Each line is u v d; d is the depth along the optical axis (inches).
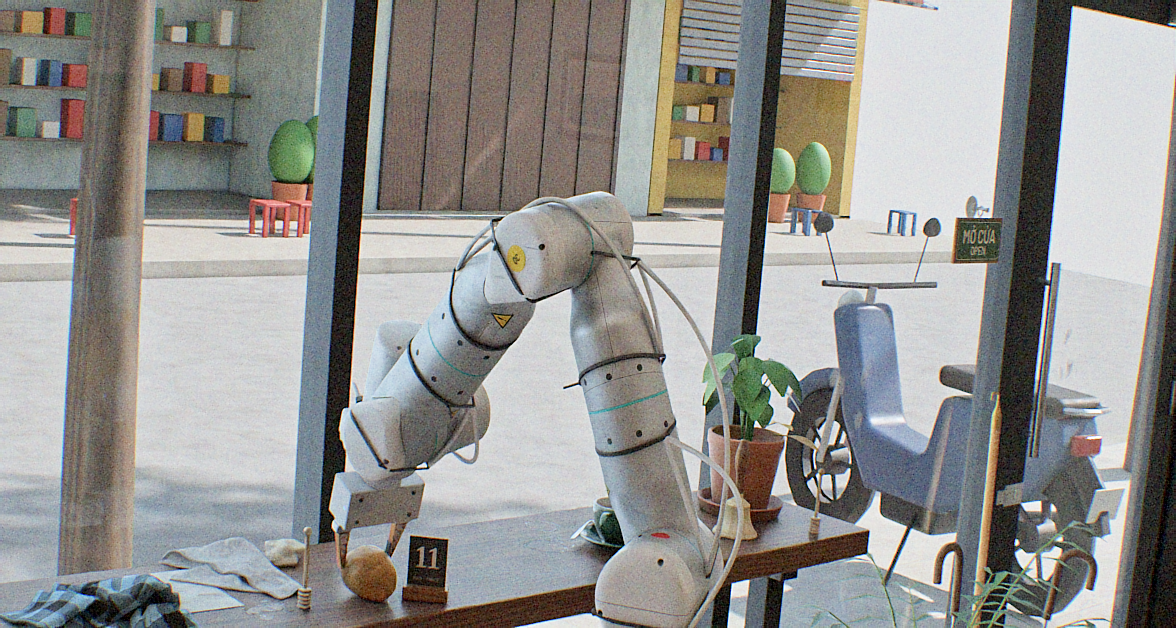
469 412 94.98
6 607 96.45
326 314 117.67
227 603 102.29
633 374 87.47
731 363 146.72
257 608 102.17
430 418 93.62
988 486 171.84
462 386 92.22
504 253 86.76
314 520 119.20
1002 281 173.91
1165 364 199.08
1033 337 177.61
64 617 93.07
